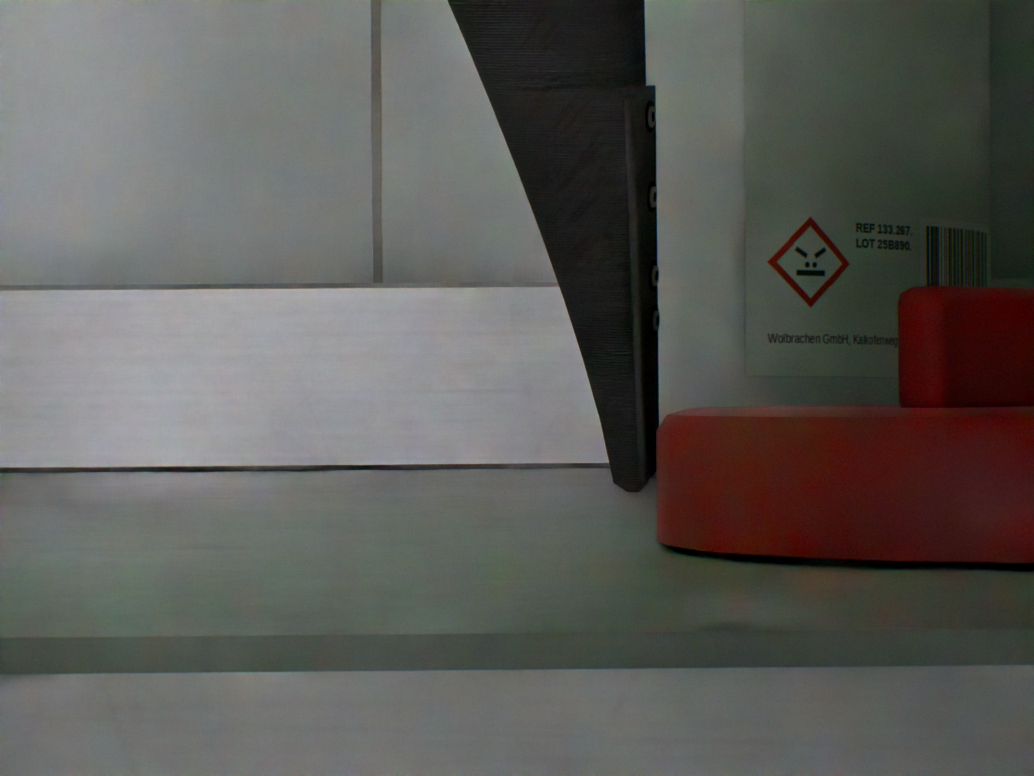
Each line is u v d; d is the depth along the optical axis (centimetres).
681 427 35.5
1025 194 74.6
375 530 42.1
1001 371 36.0
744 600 28.0
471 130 74.3
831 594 28.7
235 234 74.2
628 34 36.1
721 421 34.5
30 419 72.0
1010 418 32.1
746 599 28.2
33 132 74.1
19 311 72.1
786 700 24.3
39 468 72.1
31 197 74.1
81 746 24.2
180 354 72.1
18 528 43.5
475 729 24.2
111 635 24.6
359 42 74.3
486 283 72.4
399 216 74.2
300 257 74.2
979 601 27.7
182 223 74.1
